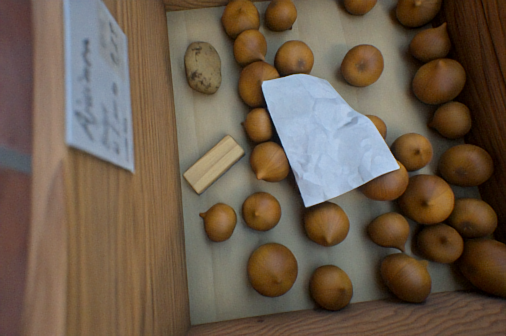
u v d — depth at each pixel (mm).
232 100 569
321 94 516
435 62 520
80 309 195
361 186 489
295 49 516
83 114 219
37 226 189
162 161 429
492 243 453
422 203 464
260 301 496
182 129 557
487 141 501
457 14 534
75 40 221
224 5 609
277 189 533
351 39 594
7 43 218
